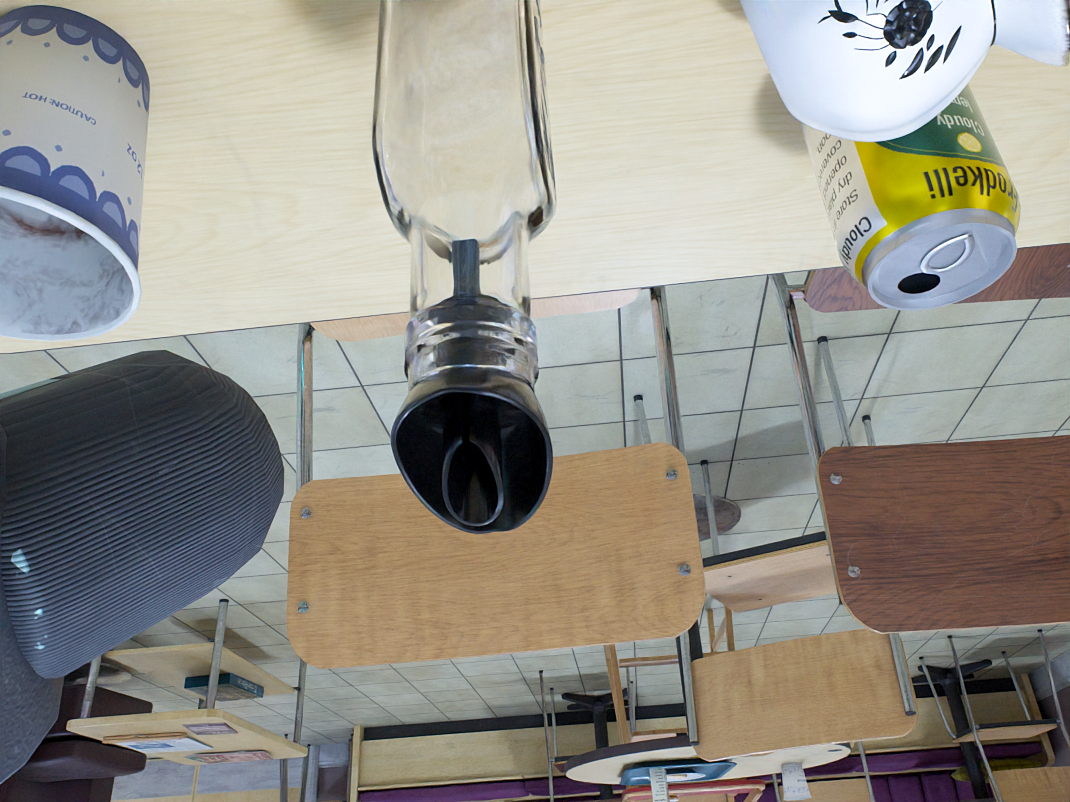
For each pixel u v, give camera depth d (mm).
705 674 1801
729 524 2875
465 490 206
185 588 75
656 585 892
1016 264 1014
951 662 4975
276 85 383
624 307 1815
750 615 3893
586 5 357
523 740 5491
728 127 418
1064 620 917
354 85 385
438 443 222
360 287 509
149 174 423
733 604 2138
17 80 313
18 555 63
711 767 2493
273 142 410
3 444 65
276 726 5483
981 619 917
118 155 327
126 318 339
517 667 4491
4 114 301
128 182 329
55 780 4015
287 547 2872
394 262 491
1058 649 4840
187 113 393
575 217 467
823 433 2371
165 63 370
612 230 478
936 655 4798
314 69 377
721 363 2029
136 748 3423
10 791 3607
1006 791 4072
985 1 254
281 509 2605
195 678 3585
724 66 387
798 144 430
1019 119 424
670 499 919
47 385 75
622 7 359
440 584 930
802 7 254
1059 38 252
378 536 953
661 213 468
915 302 356
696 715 1760
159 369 78
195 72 374
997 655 4884
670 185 450
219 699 3782
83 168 307
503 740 5503
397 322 1043
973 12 253
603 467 950
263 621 3561
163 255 475
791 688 1686
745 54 382
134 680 4278
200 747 3492
